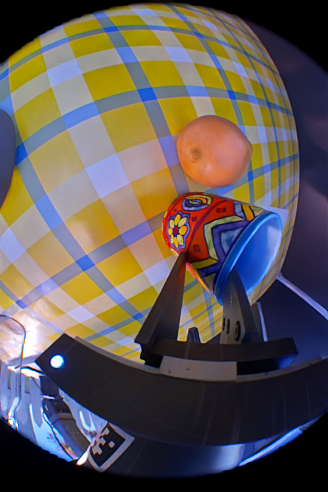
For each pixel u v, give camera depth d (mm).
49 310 138
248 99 113
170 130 110
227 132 69
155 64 64
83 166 97
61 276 129
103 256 141
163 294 58
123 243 145
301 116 136
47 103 52
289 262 454
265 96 115
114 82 67
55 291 132
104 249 139
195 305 265
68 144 83
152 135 107
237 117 124
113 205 124
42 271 117
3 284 95
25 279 109
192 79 84
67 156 87
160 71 71
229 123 69
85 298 154
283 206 271
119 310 186
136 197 129
